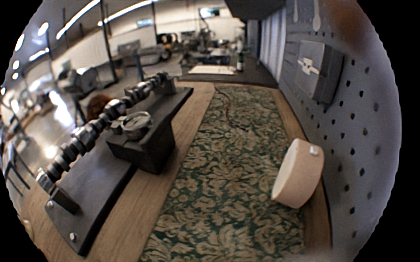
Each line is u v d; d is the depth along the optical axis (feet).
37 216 0.351
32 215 0.319
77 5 9.340
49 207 0.434
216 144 0.984
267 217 0.539
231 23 24.975
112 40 20.038
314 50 0.514
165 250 0.447
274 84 1.978
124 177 0.732
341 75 0.450
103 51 11.375
